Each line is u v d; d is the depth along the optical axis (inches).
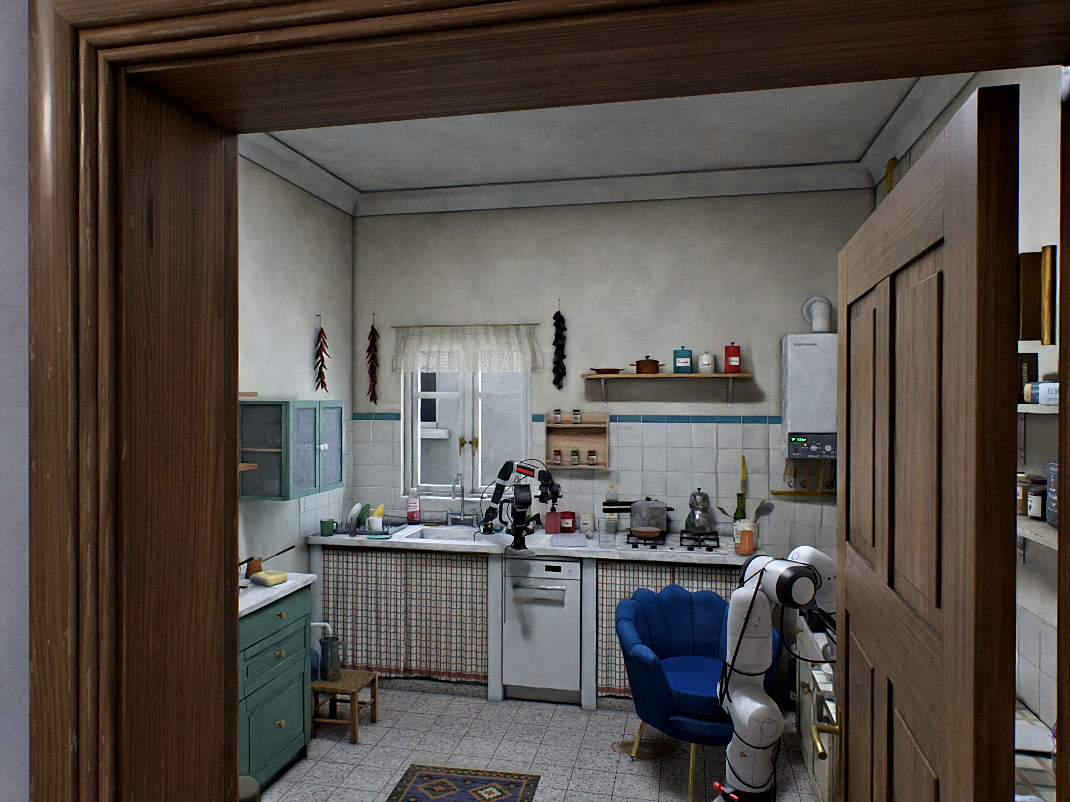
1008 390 29.61
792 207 171.94
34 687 28.03
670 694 123.49
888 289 45.24
